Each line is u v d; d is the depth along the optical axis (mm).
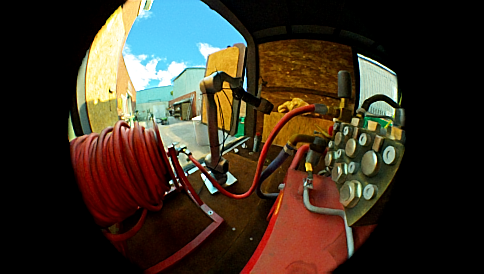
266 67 939
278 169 510
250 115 1123
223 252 102
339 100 531
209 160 379
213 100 312
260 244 65
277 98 973
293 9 224
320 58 518
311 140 176
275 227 70
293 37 552
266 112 468
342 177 54
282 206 103
